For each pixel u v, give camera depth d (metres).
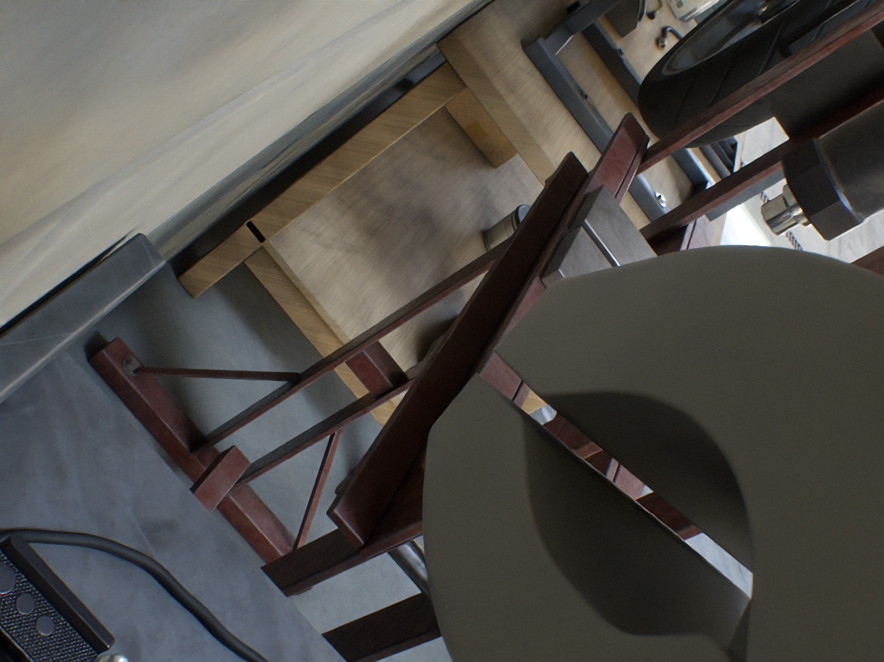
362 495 0.722
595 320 0.144
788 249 0.120
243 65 0.248
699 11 2.477
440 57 3.095
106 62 0.140
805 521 0.096
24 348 0.379
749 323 0.116
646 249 1.015
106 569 0.465
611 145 1.136
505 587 0.120
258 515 1.699
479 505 0.136
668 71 1.650
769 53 1.377
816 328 0.108
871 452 0.095
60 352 0.455
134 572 0.476
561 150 1.551
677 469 0.143
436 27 1.006
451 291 1.346
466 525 0.135
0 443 0.453
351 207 1.990
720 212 1.798
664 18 2.374
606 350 0.136
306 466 1.900
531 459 0.136
